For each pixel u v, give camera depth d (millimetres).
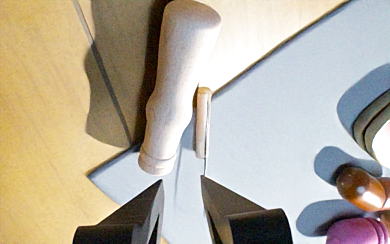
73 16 252
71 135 291
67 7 248
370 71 408
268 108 368
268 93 358
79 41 261
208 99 321
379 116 425
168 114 287
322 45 359
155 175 312
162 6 275
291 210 465
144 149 309
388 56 410
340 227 504
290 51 345
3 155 275
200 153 344
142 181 340
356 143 459
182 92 282
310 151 427
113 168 320
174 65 271
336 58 376
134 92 298
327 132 425
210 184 231
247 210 199
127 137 314
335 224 512
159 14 277
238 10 304
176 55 267
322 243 536
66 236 334
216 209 202
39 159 289
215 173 377
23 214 305
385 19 381
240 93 343
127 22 270
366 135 428
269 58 339
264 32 325
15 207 299
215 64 319
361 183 450
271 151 398
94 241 173
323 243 537
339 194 465
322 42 357
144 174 338
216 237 220
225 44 314
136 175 334
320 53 363
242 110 354
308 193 464
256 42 326
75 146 297
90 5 253
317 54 362
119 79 287
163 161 307
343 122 429
